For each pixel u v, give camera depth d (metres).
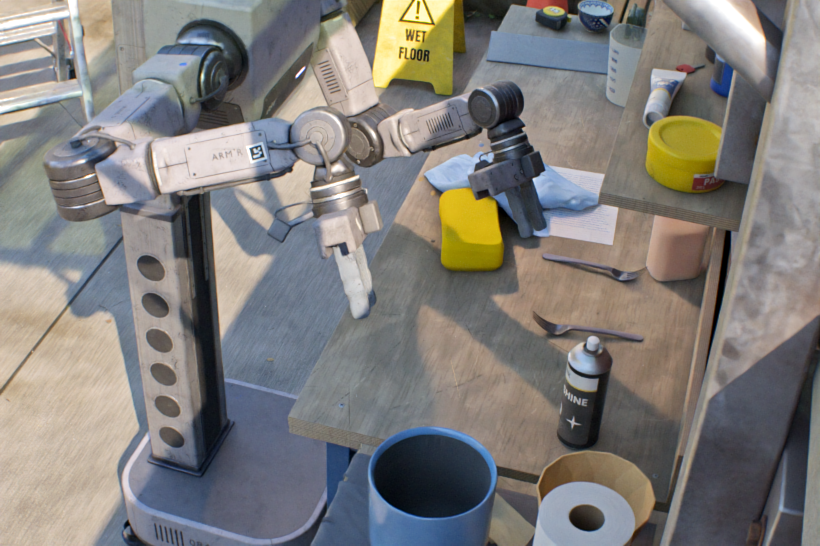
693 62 1.817
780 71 0.415
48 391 3.131
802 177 0.435
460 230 2.173
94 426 3.039
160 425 2.528
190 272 2.308
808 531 0.412
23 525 2.767
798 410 0.532
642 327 2.075
